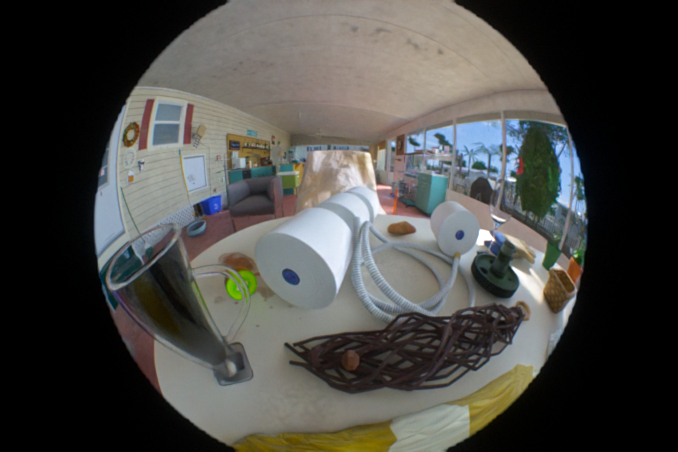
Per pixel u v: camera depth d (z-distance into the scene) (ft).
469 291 0.661
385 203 11.858
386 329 0.481
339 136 28.502
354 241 0.787
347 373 0.377
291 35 2.430
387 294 0.564
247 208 5.785
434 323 0.462
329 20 1.748
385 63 4.293
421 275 0.886
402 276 0.892
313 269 0.537
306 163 5.966
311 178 4.779
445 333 0.349
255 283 0.702
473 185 6.554
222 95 6.345
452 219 0.971
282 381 0.317
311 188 4.220
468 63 1.895
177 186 5.732
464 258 1.016
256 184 7.031
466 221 0.929
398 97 7.766
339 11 1.258
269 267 0.615
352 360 0.324
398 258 1.077
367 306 0.622
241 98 7.961
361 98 9.253
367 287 0.816
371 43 2.988
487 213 5.144
